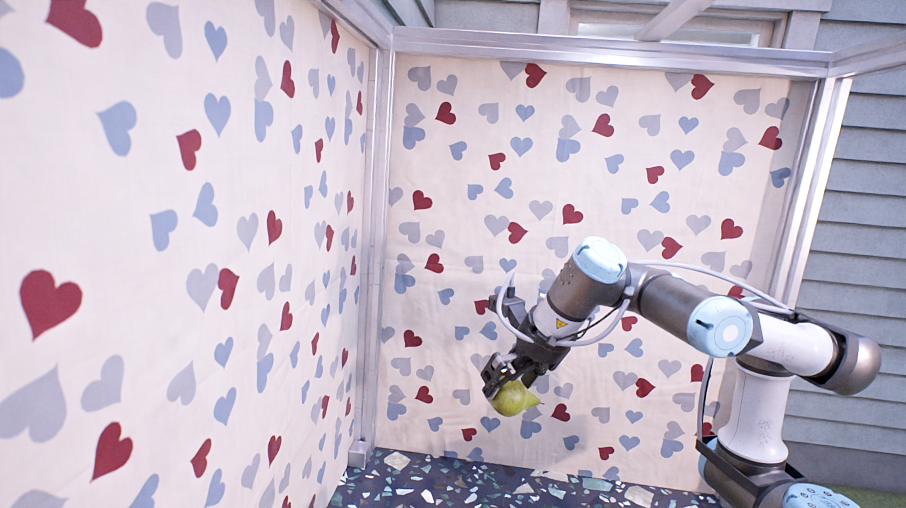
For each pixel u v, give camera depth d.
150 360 0.379
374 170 0.920
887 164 1.950
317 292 0.731
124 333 0.349
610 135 0.888
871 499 2.179
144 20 0.337
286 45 0.550
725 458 0.729
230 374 0.502
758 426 0.697
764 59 0.807
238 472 0.542
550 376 1.002
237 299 0.501
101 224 0.319
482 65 0.887
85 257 0.309
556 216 0.931
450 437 1.059
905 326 2.076
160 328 0.387
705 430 0.990
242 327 0.517
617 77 0.866
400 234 0.973
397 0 1.306
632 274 0.607
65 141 0.286
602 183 0.908
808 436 2.217
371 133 0.897
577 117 0.888
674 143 0.879
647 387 0.984
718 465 0.741
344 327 0.890
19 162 0.260
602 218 0.922
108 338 0.335
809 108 0.831
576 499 0.969
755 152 0.867
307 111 0.626
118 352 0.345
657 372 0.975
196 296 0.430
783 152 0.862
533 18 1.956
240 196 0.486
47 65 0.270
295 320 0.658
